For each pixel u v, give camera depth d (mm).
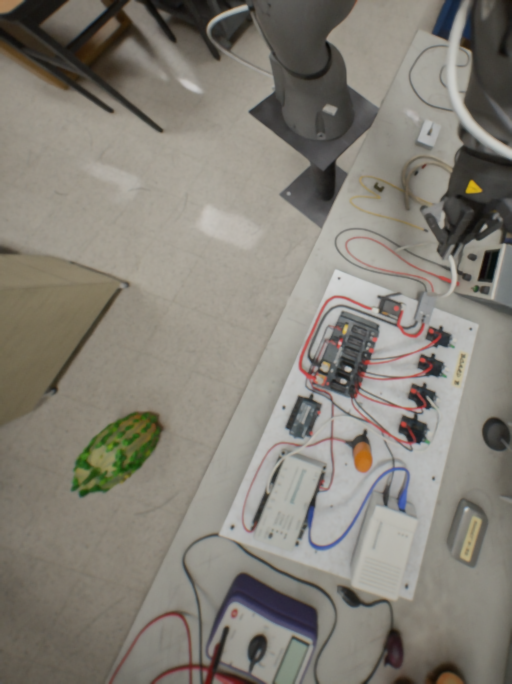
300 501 426
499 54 146
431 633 441
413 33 2026
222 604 408
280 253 1433
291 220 1492
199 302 1312
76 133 1449
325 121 662
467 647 442
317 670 410
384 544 414
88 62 1541
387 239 614
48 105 1468
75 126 1459
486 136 174
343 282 546
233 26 1595
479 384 559
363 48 1913
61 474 1070
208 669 354
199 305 1308
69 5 1658
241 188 1500
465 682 430
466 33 1358
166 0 1535
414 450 480
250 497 431
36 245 1276
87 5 1677
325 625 425
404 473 471
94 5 1685
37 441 1086
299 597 429
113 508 1065
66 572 999
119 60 1606
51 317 954
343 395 486
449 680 409
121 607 995
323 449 463
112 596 999
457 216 276
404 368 518
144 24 1700
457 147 718
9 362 879
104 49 1590
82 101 1503
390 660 405
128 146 1471
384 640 430
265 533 409
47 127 1435
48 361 1019
